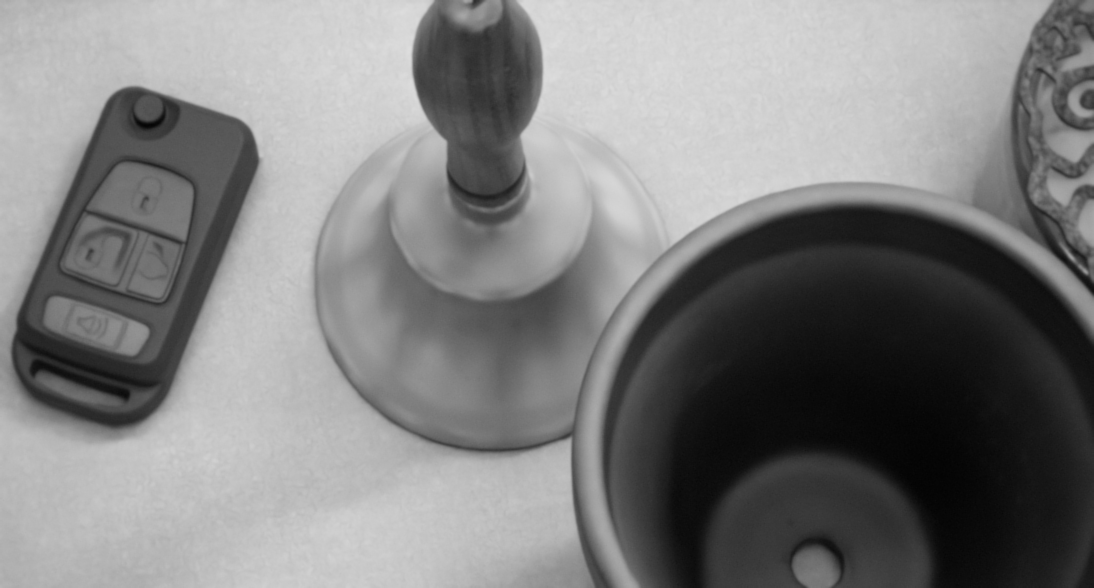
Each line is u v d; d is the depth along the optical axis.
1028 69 0.703
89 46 0.777
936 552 0.731
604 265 0.730
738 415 0.720
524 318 0.714
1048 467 0.678
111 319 0.740
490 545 0.739
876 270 0.680
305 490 0.743
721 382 0.701
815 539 0.734
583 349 0.735
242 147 0.754
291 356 0.753
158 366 0.738
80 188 0.750
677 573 0.711
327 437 0.747
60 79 0.775
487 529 0.740
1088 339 0.653
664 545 0.700
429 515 0.741
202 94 0.774
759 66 0.776
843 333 0.700
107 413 0.741
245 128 0.757
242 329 0.755
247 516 0.741
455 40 0.611
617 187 0.753
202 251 0.746
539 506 0.742
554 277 0.705
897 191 0.660
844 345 0.705
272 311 0.756
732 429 0.723
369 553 0.738
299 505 0.742
